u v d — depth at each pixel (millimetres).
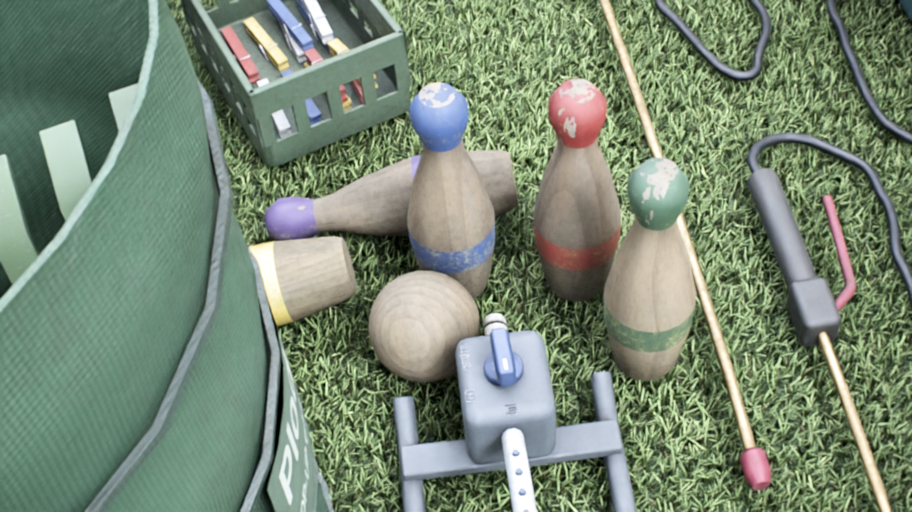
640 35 1160
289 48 1163
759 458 838
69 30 588
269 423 551
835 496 836
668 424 887
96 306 385
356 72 1039
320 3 1202
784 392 901
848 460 869
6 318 350
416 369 877
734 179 1034
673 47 1153
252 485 534
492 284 978
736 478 868
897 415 874
